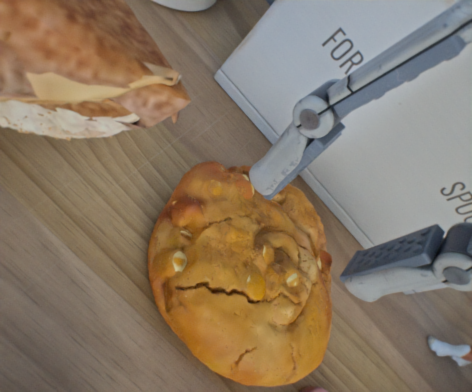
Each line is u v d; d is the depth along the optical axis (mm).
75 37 50
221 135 192
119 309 124
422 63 68
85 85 54
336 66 169
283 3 163
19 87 50
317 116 88
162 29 198
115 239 133
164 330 130
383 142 180
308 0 157
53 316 111
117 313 123
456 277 88
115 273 128
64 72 52
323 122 89
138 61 56
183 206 131
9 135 125
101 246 129
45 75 51
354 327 194
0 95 51
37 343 106
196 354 122
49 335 108
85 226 128
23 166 124
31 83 51
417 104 161
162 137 167
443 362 233
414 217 198
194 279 121
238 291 125
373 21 150
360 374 182
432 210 190
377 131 178
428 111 161
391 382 194
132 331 123
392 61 71
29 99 52
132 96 57
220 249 127
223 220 134
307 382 160
